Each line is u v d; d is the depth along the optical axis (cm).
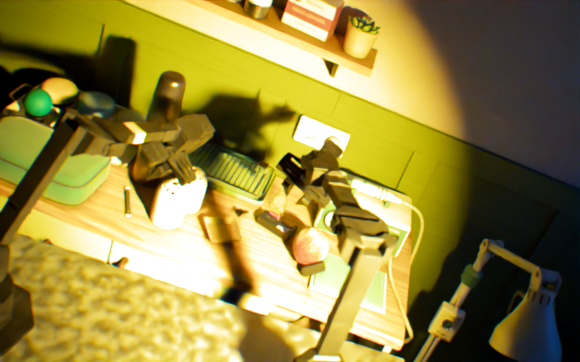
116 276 138.0
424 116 180.6
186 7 173.5
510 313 143.1
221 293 153.1
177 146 134.8
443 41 170.4
